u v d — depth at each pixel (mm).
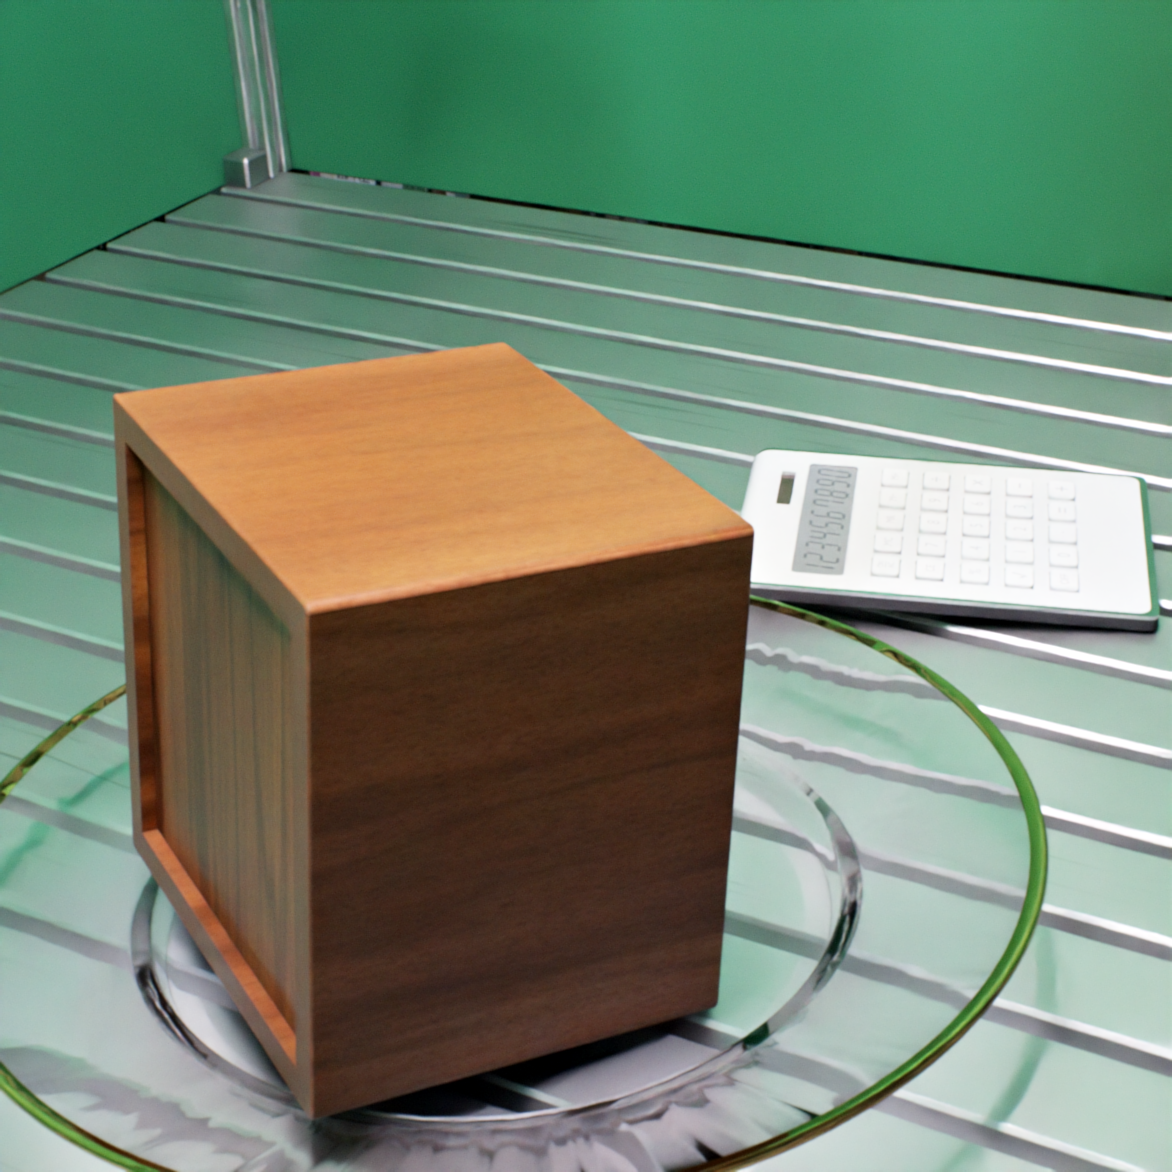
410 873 615
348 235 1305
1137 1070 661
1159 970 699
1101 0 1108
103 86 1293
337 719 585
